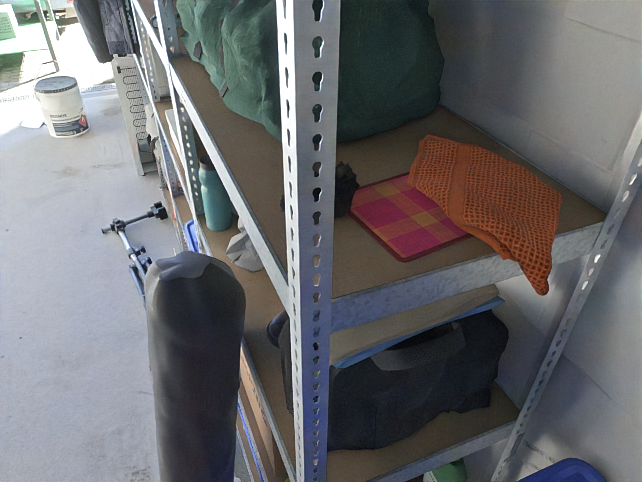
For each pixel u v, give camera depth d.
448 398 0.838
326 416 0.649
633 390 0.721
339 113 0.738
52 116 3.959
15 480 1.838
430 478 1.177
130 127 3.333
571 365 0.825
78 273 2.752
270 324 1.053
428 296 0.585
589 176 0.709
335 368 0.778
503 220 0.600
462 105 0.932
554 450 0.914
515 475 1.051
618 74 0.630
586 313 0.770
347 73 0.705
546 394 0.900
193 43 1.045
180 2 0.996
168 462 1.124
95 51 2.672
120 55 3.076
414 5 0.744
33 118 4.311
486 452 1.139
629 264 0.677
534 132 0.783
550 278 0.825
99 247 2.935
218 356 0.959
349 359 0.713
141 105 3.278
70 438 1.970
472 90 0.899
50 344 2.351
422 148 0.791
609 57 0.636
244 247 1.228
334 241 0.611
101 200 3.337
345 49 0.719
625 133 0.640
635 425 0.731
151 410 2.070
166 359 0.930
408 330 0.713
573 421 0.851
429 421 0.917
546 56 0.727
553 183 0.718
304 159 0.407
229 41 0.729
